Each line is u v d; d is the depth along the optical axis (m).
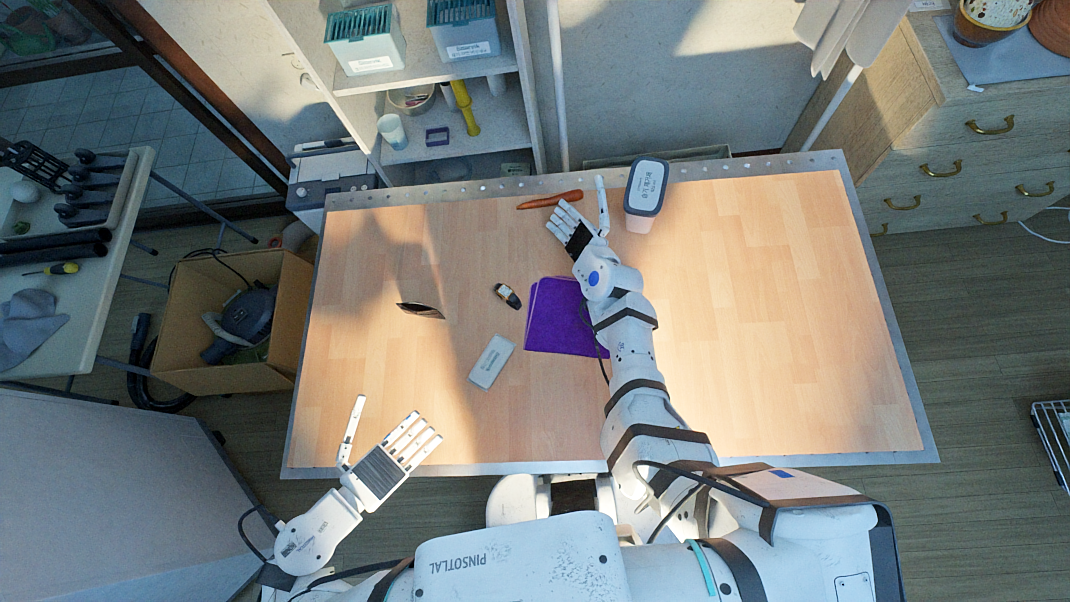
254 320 1.563
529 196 1.133
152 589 1.095
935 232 1.765
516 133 1.335
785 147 1.840
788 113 1.700
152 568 1.070
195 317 1.624
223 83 1.431
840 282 0.969
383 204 1.176
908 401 0.873
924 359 1.608
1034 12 1.087
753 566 0.322
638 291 0.857
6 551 0.855
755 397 0.908
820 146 1.590
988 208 1.577
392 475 0.771
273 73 1.409
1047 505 1.414
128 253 2.179
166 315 1.511
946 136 1.203
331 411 0.997
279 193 2.024
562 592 0.236
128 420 1.407
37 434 1.110
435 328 1.038
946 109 1.108
